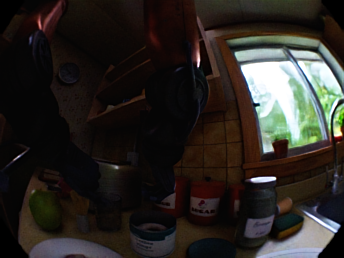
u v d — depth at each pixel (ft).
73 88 2.996
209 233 0.670
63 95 2.635
